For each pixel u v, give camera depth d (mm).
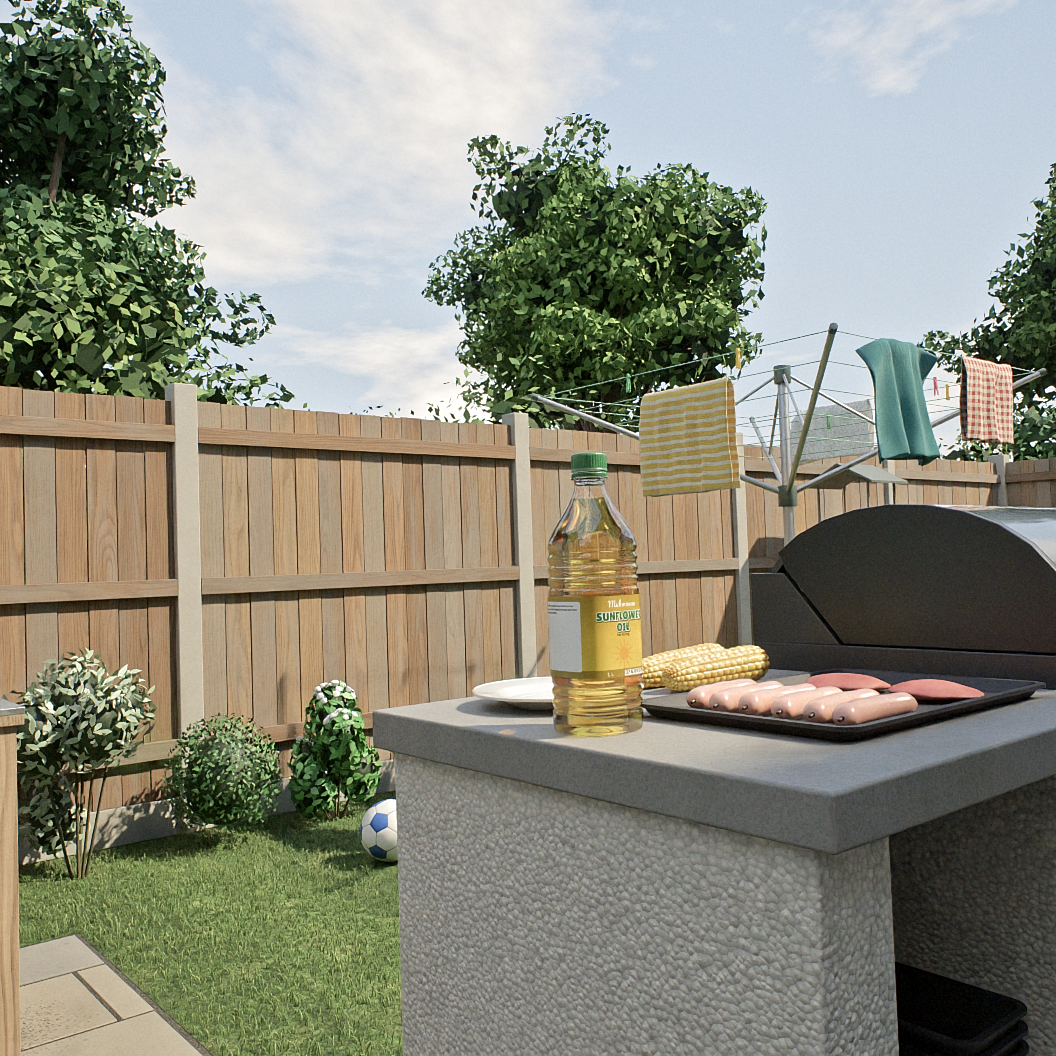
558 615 987
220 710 4279
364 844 3605
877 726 893
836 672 1311
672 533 6134
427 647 4967
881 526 1352
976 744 864
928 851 1184
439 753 1086
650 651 5960
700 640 6246
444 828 1114
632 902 889
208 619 4266
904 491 7848
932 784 792
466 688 5104
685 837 840
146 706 4087
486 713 1139
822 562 1424
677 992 848
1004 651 1227
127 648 4051
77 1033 2367
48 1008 2504
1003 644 1226
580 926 941
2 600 3741
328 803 4266
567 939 956
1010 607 1219
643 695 1244
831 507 7207
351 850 3819
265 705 4408
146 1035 2339
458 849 1093
